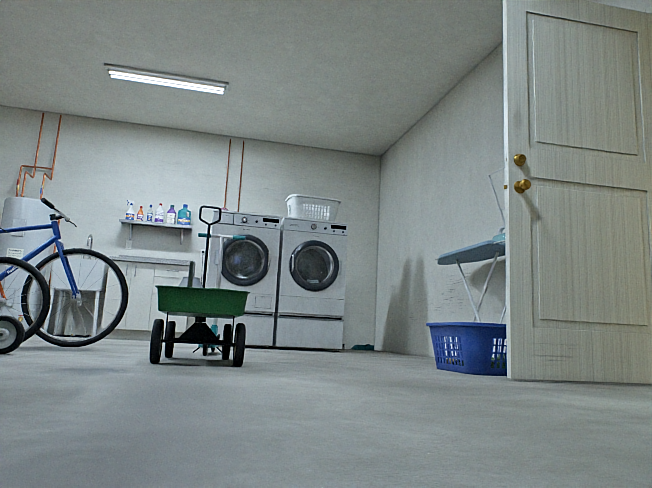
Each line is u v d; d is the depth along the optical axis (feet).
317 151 23.782
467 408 4.293
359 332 22.879
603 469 2.362
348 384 5.885
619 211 8.667
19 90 19.466
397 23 14.127
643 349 8.318
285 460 2.225
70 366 6.370
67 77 18.233
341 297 17.555
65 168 21.097
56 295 20.264
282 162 23.304
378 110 19.593
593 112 8.890
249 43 15.484
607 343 8.206
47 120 21.232
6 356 7.499
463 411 4.094
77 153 21.300
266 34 14.970
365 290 23.254
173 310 7.366
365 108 19.479
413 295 19.248
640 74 9.215
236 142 22.953
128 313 18.922
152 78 17.531
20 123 20.969
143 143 21.993
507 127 8.500
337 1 13.328
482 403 4.704
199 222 22.012
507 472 2.215
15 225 18.493
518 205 8.291
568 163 8.609
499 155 14.308
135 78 17.664
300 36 14.982
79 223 20.885
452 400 4.820
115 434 2.573
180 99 19.525
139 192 21.630
